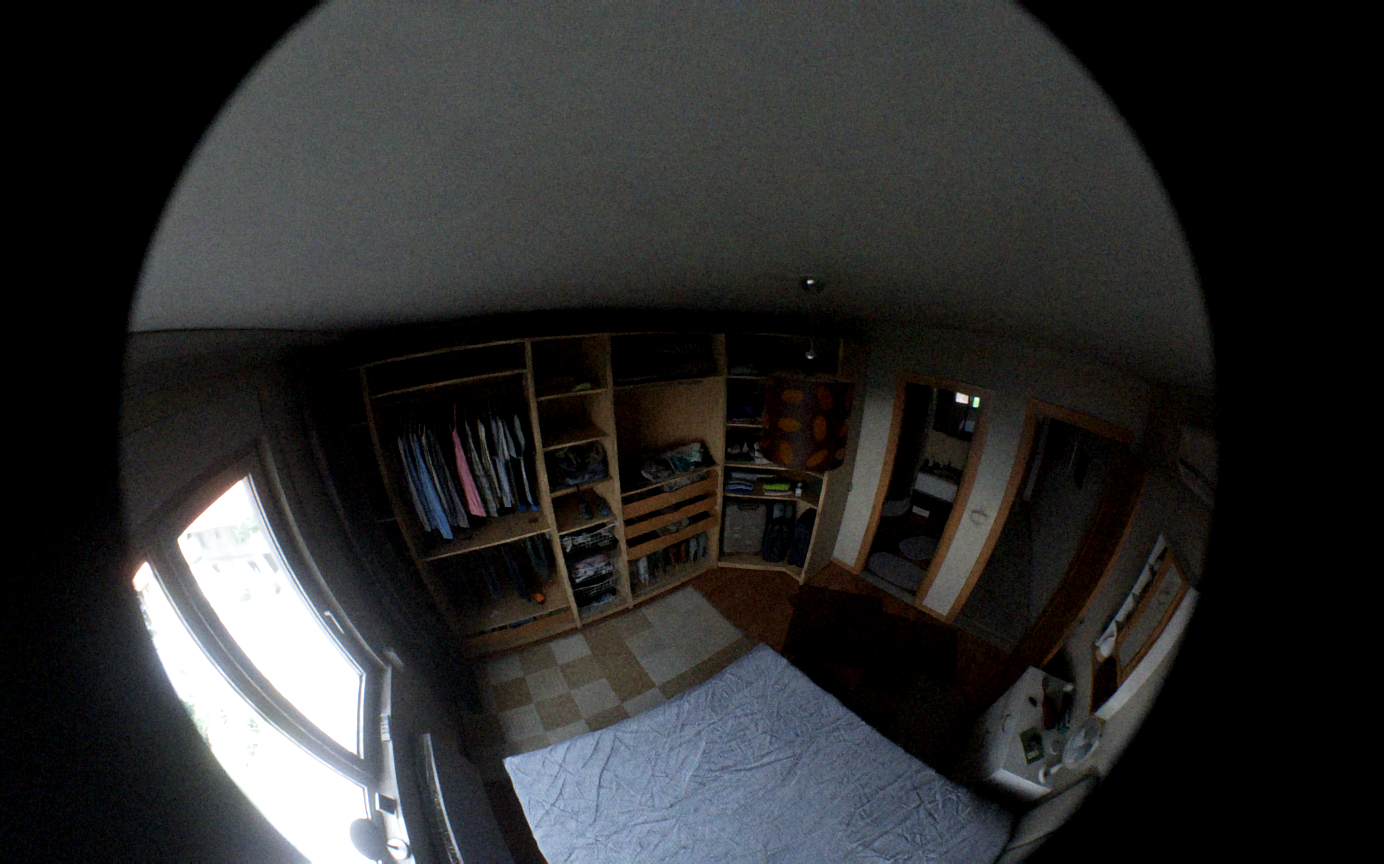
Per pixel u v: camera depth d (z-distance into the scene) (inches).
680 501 103.68
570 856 15.66
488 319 74.83
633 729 42.34
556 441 79.04
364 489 44.48
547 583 95.44
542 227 17.78
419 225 12.12
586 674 75.26
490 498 69.32
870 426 100.28
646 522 97.97
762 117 7.02
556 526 80.45
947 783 15.69
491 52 2.97
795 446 36.26
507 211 14.00
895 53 2.34
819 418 35.36
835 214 14.81
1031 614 54.50
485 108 5.21
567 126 7.39
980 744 22.49
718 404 104.89
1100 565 18.16
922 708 47.67
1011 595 70.27
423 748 26.00
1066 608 26.18
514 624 82.53
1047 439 111.07
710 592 110.89
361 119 2.86
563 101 5.93
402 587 48.40
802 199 13.63
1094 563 21.28
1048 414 44.27
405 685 37.75
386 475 52.61
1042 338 32.99
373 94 2.27
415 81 2.75
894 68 2.90
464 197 10.88
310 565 25.56
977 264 15.10
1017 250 9.63
